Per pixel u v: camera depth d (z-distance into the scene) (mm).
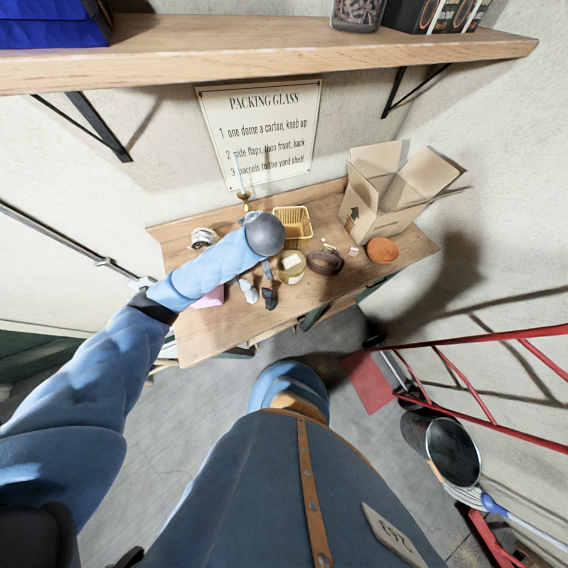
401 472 984
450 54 292
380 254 618
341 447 319
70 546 91
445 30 312
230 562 96
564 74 350
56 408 135
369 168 572
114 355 192
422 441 871
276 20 294
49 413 131
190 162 456
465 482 796
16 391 1071
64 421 131
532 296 510
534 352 426
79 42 163
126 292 748
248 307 508
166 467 947
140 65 173
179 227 580
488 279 589
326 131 545
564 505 639
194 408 1075
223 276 279
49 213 417
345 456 294
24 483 100
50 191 387
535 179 429
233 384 1145
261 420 327
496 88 430
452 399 926
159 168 438
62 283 583
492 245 547
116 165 398
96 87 172
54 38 156
